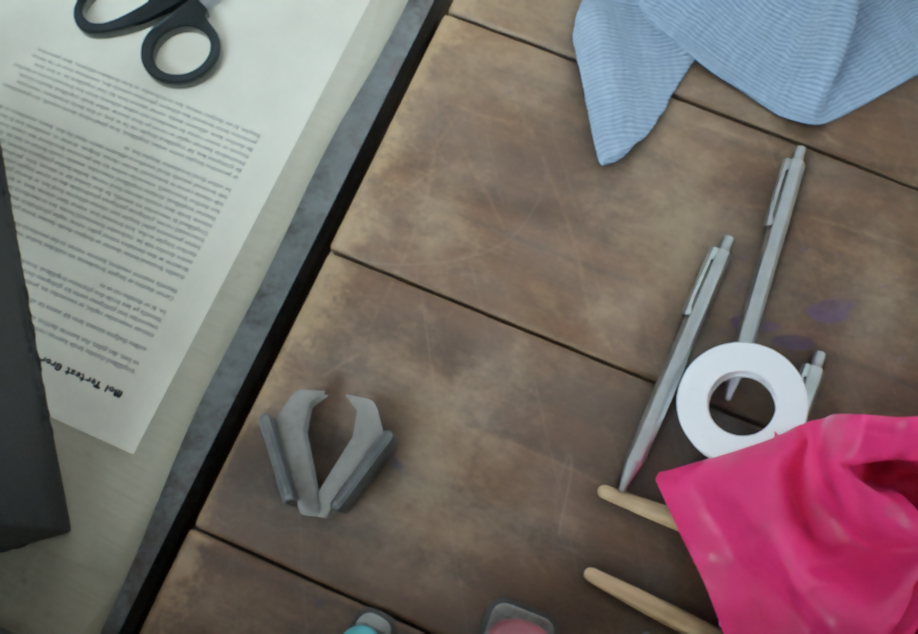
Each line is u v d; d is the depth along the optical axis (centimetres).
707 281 43.9
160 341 48.2
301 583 41.3
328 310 44.6
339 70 52.4
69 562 45.3
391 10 53.4
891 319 44.3
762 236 45.5
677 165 46.5
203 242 49.6
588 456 42.7
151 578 46.1
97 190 50.5
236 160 50.9
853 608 34.1
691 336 43.1
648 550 41.6
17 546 45.1
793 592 35.5
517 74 47.8
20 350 45.6
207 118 51.6
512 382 43.6
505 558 41.5
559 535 41.7
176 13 52.3
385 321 44.4
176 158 50.9
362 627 37.5
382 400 43.4
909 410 43.2
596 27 46.7
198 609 41.0
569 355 43.9
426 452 42.7
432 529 41.8
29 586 45.0
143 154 51.0
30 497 41.8
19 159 51.0
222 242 49.6
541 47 48.5
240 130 51.4
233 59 52.5
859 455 34.4
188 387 47.6
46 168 50.8
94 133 51.4
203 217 50.0
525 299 44.7
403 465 42.6
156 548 45.5
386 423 43.1
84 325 48.4
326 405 43.3
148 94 52.0
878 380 43.6
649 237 45.5
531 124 47.1
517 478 42.4
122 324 48.5
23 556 45.4
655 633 40.6
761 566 37.3
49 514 43.4
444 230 45.6
